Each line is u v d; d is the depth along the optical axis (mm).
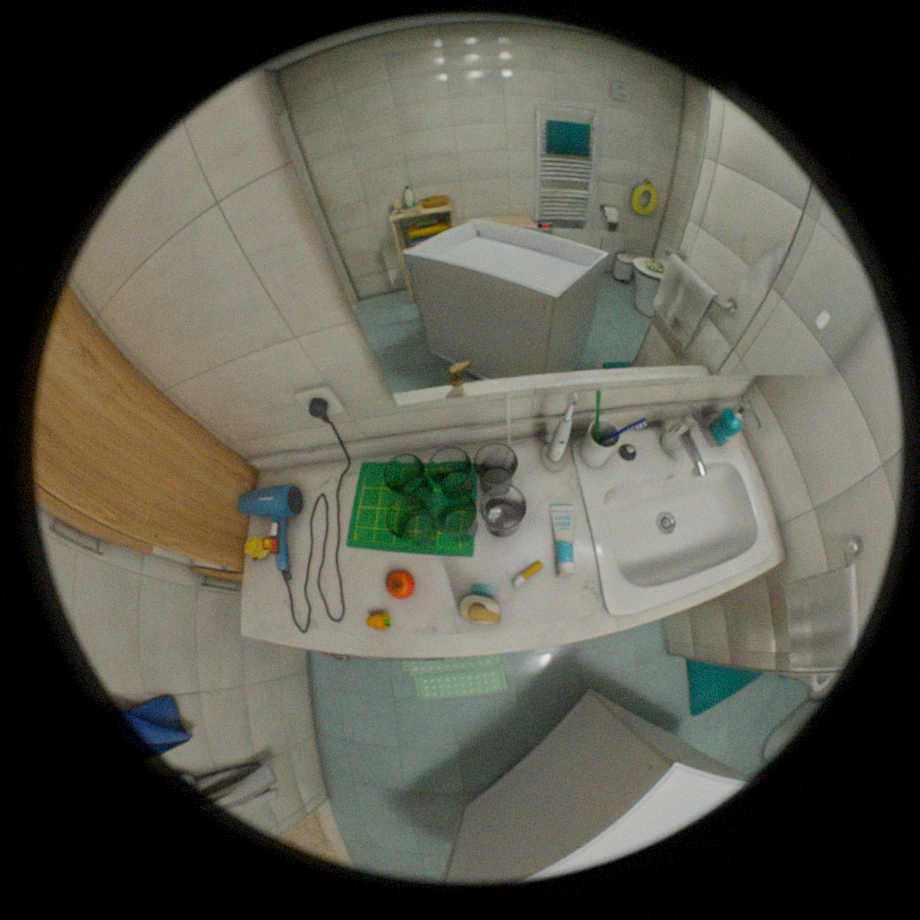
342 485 704
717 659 666
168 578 569
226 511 606
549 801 456
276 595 574
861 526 214
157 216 150
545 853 214
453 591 562
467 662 960
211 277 268
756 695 722
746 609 586
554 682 1060
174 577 595
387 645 514
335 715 1020
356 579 588
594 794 374
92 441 233
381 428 659
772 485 537
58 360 129
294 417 583
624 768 399
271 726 719
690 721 791
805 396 395
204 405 492
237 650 759
